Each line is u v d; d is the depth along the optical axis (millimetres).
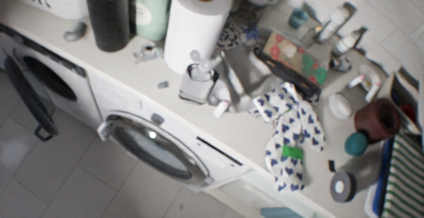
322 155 649
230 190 1312
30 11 742
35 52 942
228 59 710
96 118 1303
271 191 807
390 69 721
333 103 654
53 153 1560
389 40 643
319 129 664
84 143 1584
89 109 1228
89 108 1213
